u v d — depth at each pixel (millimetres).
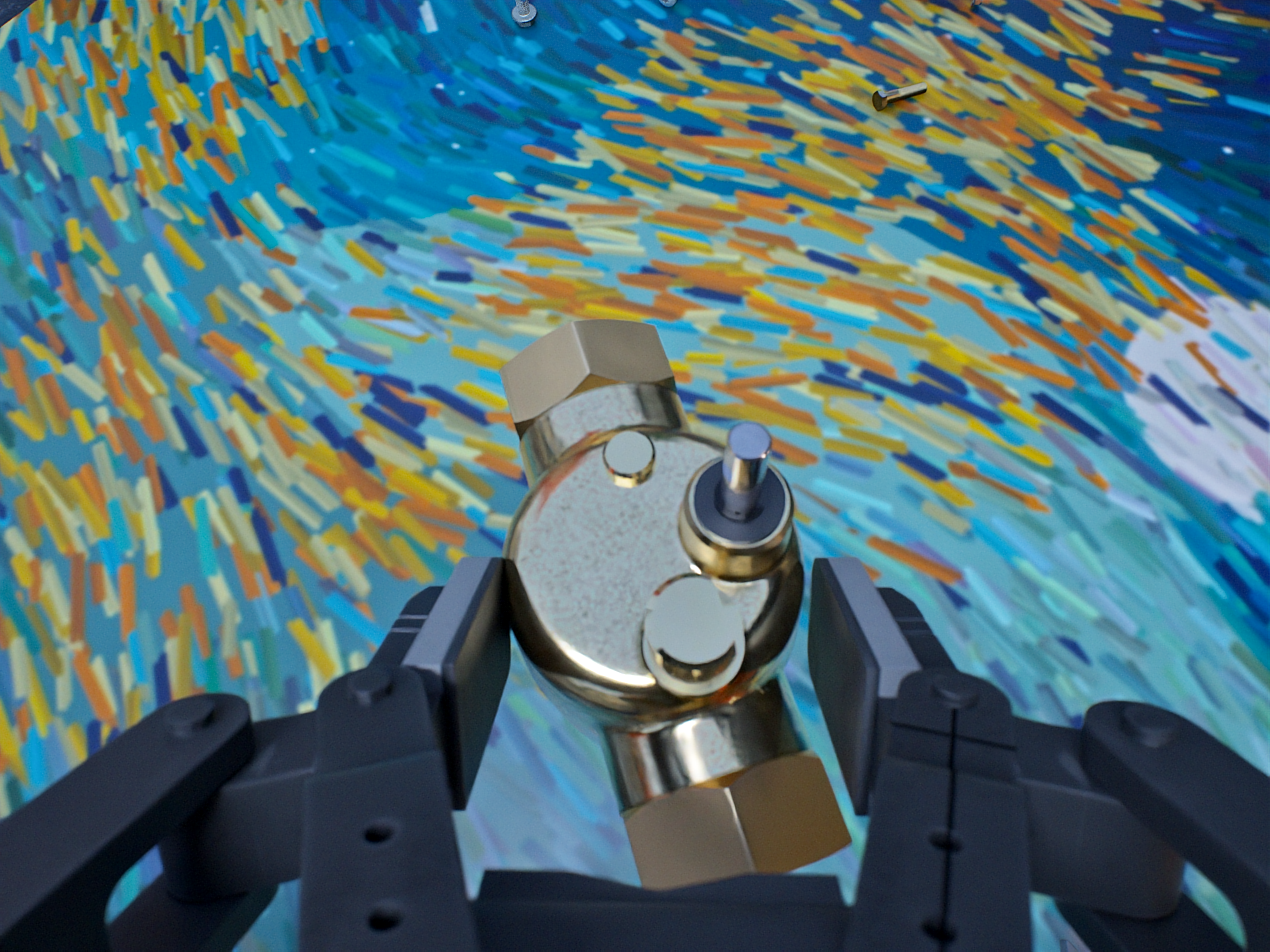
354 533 511
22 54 678
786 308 552
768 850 117
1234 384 515
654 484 138
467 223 592
